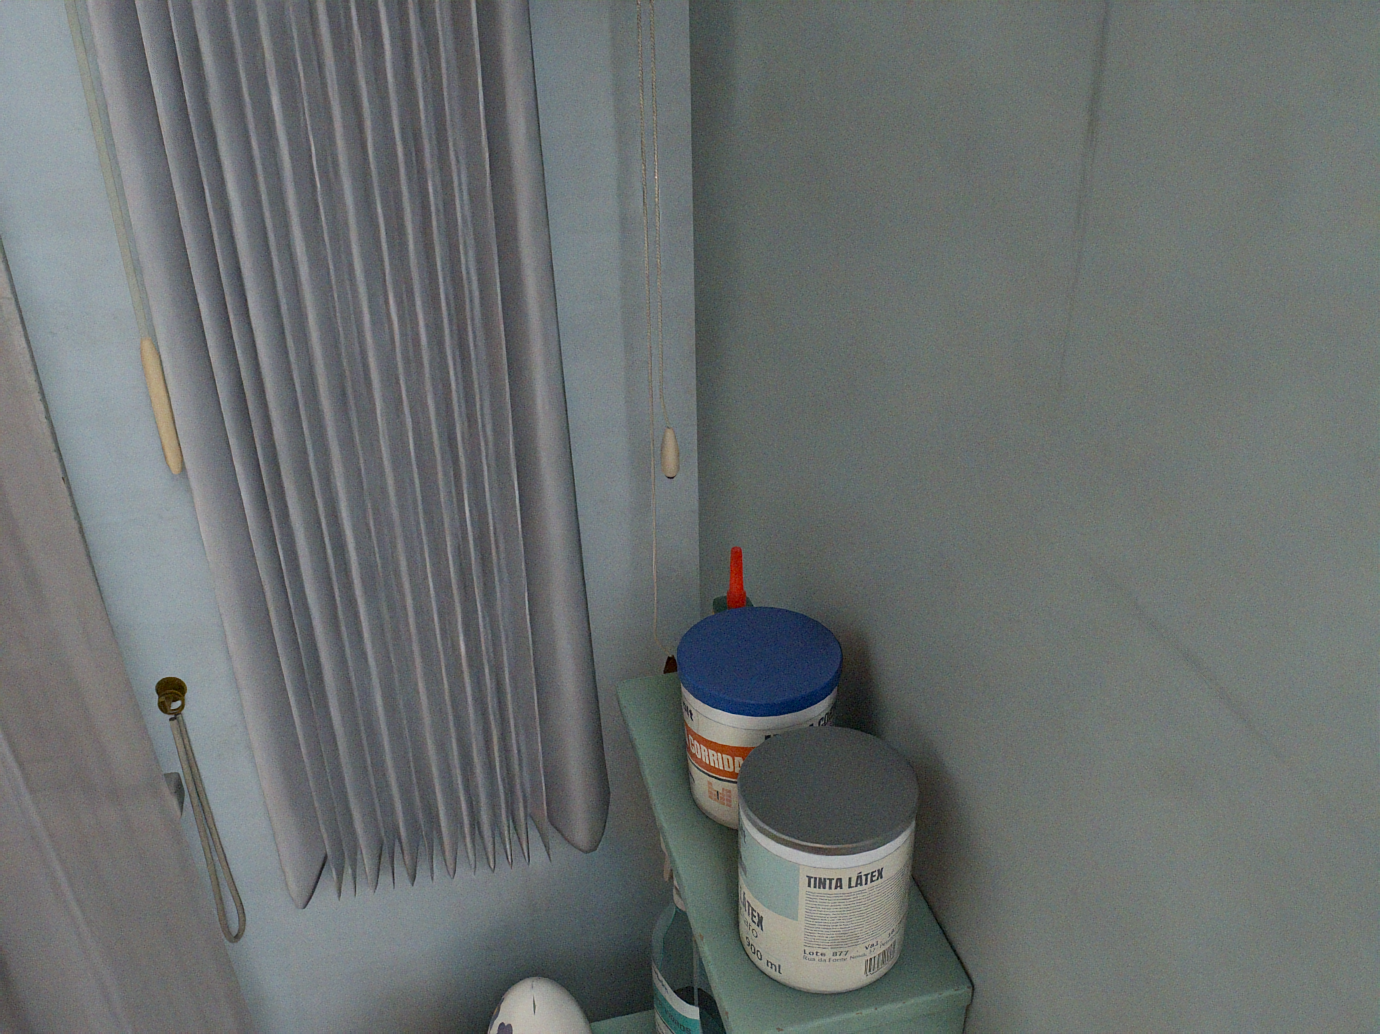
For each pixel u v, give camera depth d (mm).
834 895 700
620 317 1217
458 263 1056
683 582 1380
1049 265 551
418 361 1110
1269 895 454
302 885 1336
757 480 1087
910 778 728
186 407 1034
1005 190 581
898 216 708
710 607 1347
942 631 728
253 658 1188
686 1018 1084
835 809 707
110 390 1129
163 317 991
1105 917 580
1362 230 367
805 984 739
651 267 1201
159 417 1066
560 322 1205
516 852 1505
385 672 1278
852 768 737
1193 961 510
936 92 638
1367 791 397
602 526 1322
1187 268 454
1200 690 482
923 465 723
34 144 1018
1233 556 451
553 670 1299
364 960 1529
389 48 939
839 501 879
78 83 1005
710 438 1240
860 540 847
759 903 731
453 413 1111
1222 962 489
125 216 1063
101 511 1180
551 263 1132
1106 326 513
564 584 1220
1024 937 671
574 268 1183
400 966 1548
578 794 1367
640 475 1304
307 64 969
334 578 1154
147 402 1143
